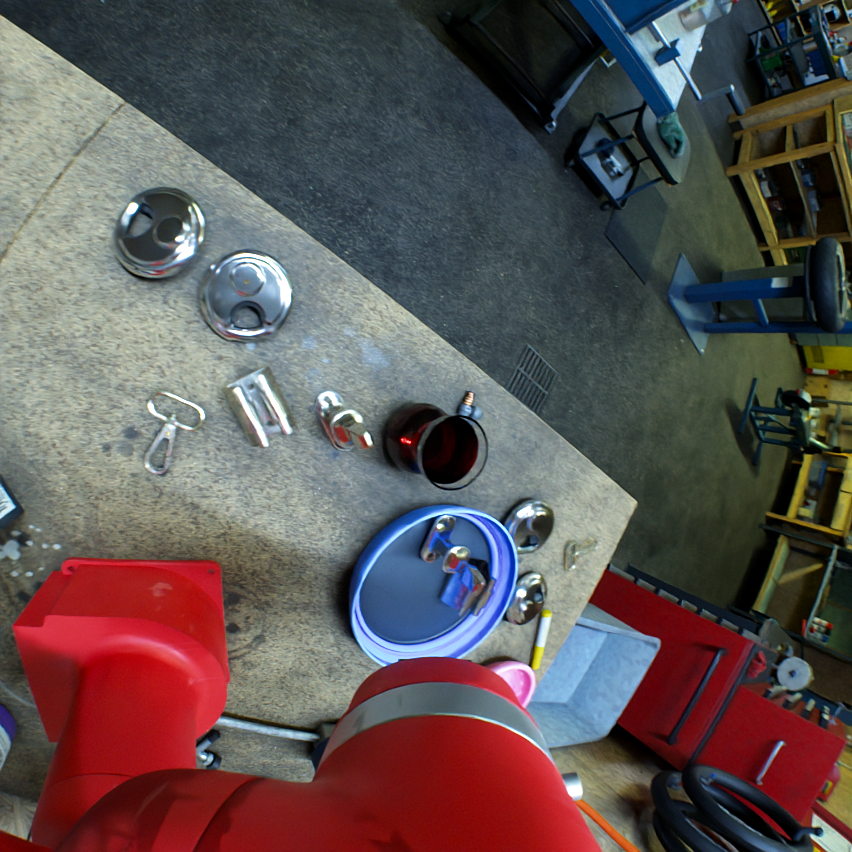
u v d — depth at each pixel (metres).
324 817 0.051
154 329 0.246
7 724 0.175
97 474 0.232
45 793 0.086
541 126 1.484
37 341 0.203
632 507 0.541
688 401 2.236
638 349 1.910
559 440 0.447
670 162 1.279
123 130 0.212
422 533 0.367
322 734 0.321
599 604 1.345
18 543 0.201
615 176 1.606
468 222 1.359
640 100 1.828
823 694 2.424
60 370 0.214
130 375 0.240
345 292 0.314
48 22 0.605
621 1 0.641
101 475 0.234
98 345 0.227
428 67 1.211
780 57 2.527
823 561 3.117
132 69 0.768
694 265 2.170
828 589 2.674
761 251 2.826
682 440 2.244
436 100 1.244
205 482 0.273
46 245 0.198
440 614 0.387
